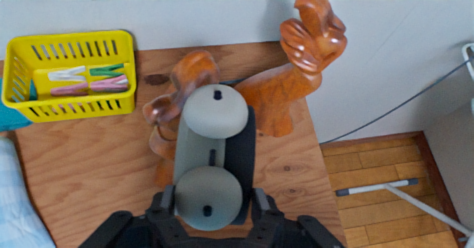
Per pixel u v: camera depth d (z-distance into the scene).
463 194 1.393
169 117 0.349
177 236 0.173
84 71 0.652
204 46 0.712
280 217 0.207
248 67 0.705
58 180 0.572
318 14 0.386
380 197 1.483
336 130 1.366
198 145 0.253
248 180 0.249
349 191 1.451
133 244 0.199
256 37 0.723
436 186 1.517
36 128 0.602
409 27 0.788
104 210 0.563
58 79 0.635
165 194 0.231
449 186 1.458
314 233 0.192
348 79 0.975
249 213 0.590
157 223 0.182
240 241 0.181
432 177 1.534
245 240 0.171
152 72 0.673
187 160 0.250
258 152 0.635
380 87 1.063
